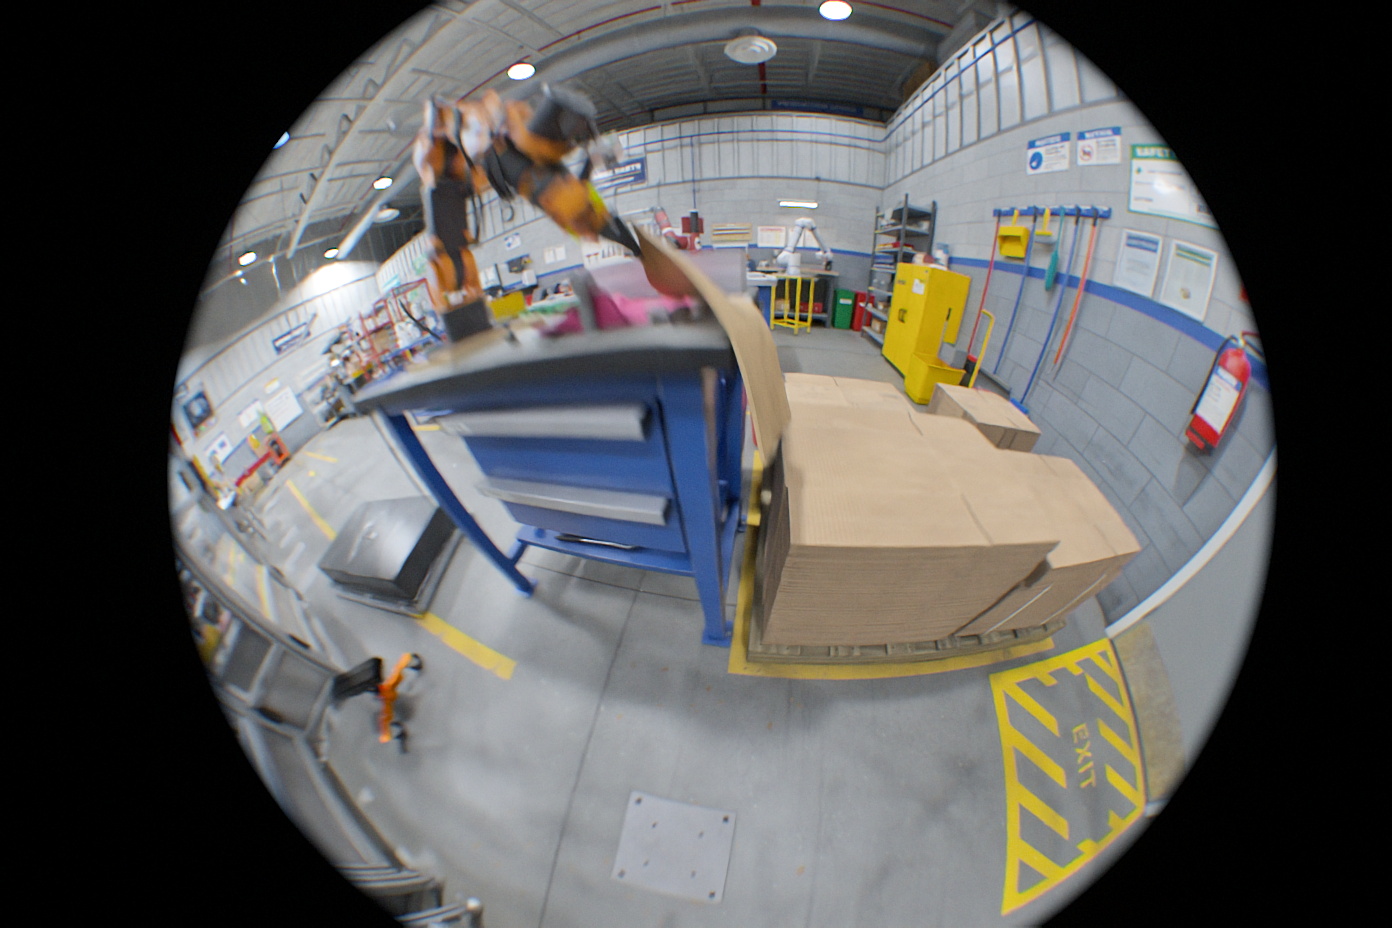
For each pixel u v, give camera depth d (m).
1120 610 0.472
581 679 0.705
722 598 0.643
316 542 0.924
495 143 0.118
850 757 0.516
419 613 0.746
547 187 0.164
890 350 2.674
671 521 0.446
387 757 0.301
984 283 1.469
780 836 0.371
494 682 0.647
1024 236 0.885
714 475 0.395
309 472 1.767
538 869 0.228
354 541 0.764
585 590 0.953
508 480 0.452
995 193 0.996
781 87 3.031
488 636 0.768
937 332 2.005
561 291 4.130
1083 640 0.531
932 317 1.934
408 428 0.462
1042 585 0.397
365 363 2.409
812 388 1.007
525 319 0.415
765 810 0.431
